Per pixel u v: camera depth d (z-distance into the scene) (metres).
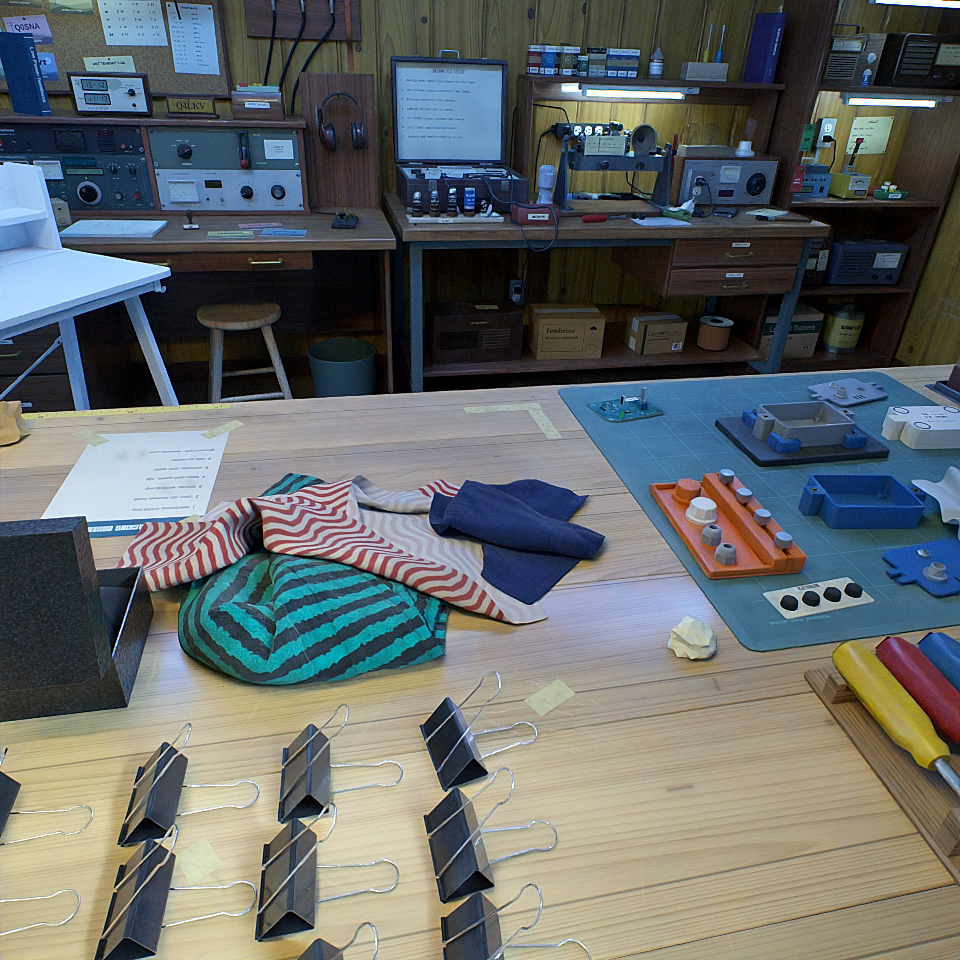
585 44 2.824
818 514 0.735
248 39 2.590
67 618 0.434
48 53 2.482
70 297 1.641
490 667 0.542
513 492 0.742
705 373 3.456
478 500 0.691
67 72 2.307
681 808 0.447
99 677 0.449
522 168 2.858
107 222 2.376
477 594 0.585
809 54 2.748
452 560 0.626
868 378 1.061
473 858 0.388
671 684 0.534
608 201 2.830
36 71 2.287
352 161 2.712
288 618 0.512
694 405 0.957
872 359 3.439
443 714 0.478
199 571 0.569
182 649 0.547
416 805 0.442
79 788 0.444
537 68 2.770
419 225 2.416
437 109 2.794
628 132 2.667
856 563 0.668
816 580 0.644
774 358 2.957
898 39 2.822
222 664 0.504
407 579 0.579
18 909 0.381
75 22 2.456
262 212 2.598
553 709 0.510
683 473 0.800
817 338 3.363
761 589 0.630
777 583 0.638
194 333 3.005
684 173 2.813
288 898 0.367
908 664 0.500
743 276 2.725
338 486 0.686
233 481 0.756
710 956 0.374
